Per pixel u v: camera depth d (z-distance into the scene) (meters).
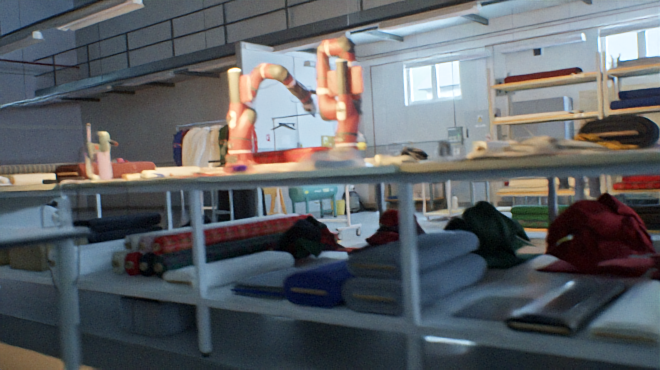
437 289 2.576
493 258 3.648
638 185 5.752
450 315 2.409
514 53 10.714
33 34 8.021
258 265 3.513
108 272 4.047
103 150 3.674
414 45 11.898
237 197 5.575
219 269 3.306
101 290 3.582
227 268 3.347
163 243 3.706
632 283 2.787
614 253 2.998
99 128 18.606
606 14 9.773
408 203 2.291
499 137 10.858
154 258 3.734
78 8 7.307
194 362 2.968
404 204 2.299
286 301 2.840
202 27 15.538
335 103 3.875
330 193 10.869
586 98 10.003
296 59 11.069
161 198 16.983
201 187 2.991
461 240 2.880
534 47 9.651
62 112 18.720
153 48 16.787
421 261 2.523
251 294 2.990
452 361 2.776
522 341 2.055
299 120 11.091
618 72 5.782
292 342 3.231
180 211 15.485
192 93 15.926
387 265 2.451
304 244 3.921
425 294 2.496
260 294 2.974
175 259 3.677
